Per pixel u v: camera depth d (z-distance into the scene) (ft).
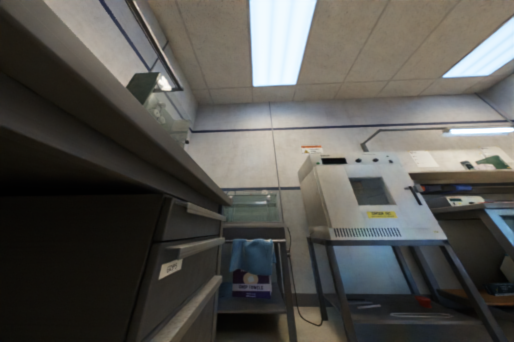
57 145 0.464
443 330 3.150
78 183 1.241
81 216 0.968
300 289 4.360
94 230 0.921
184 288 1.107
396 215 3.178
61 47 0.353
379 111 7.775
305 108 8.145
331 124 7.482
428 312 2.863
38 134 0.425
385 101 8.127
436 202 4.044
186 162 0.955
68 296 0.764
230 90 7.833
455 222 5.042
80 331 0.697
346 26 5.396
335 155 4.193
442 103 7.851
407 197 3.355
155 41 2.955
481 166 5.400
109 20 3.441
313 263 4.078
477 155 6.250
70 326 0.707
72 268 0.825
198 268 1.369
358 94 8.129
